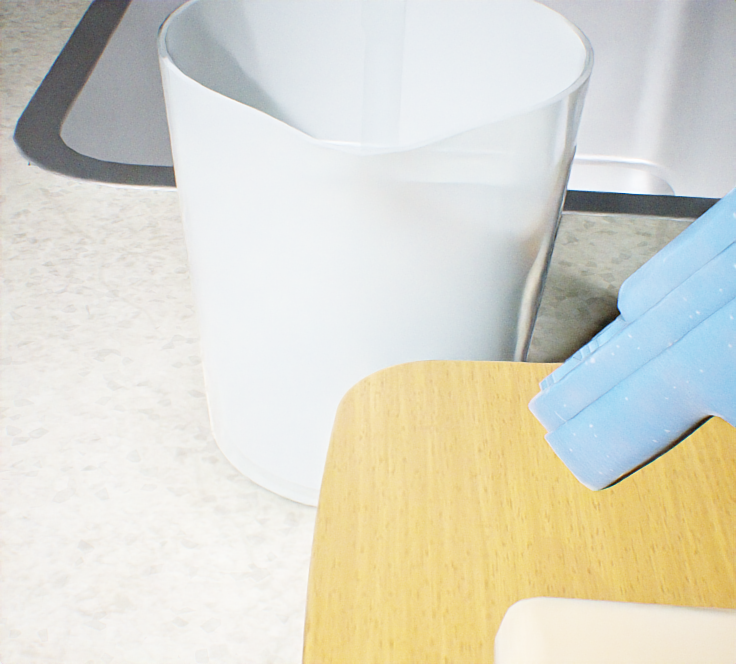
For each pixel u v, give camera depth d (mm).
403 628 288
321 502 321
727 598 299
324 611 291
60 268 529
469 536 313
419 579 300
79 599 383
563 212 582
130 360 480
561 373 130
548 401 131
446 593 297
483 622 290
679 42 1000
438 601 295
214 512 415
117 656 366
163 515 413
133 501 418
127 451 438
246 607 383
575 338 503
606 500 325
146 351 485
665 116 1026
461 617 291
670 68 1010
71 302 510
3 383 466
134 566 394
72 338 490
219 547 402
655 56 1011
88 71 684
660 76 1016
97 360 479
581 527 317
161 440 443
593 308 520
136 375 473
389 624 289
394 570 302
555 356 492
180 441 443
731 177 878
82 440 442
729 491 330
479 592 298
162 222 563
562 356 493
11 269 527
